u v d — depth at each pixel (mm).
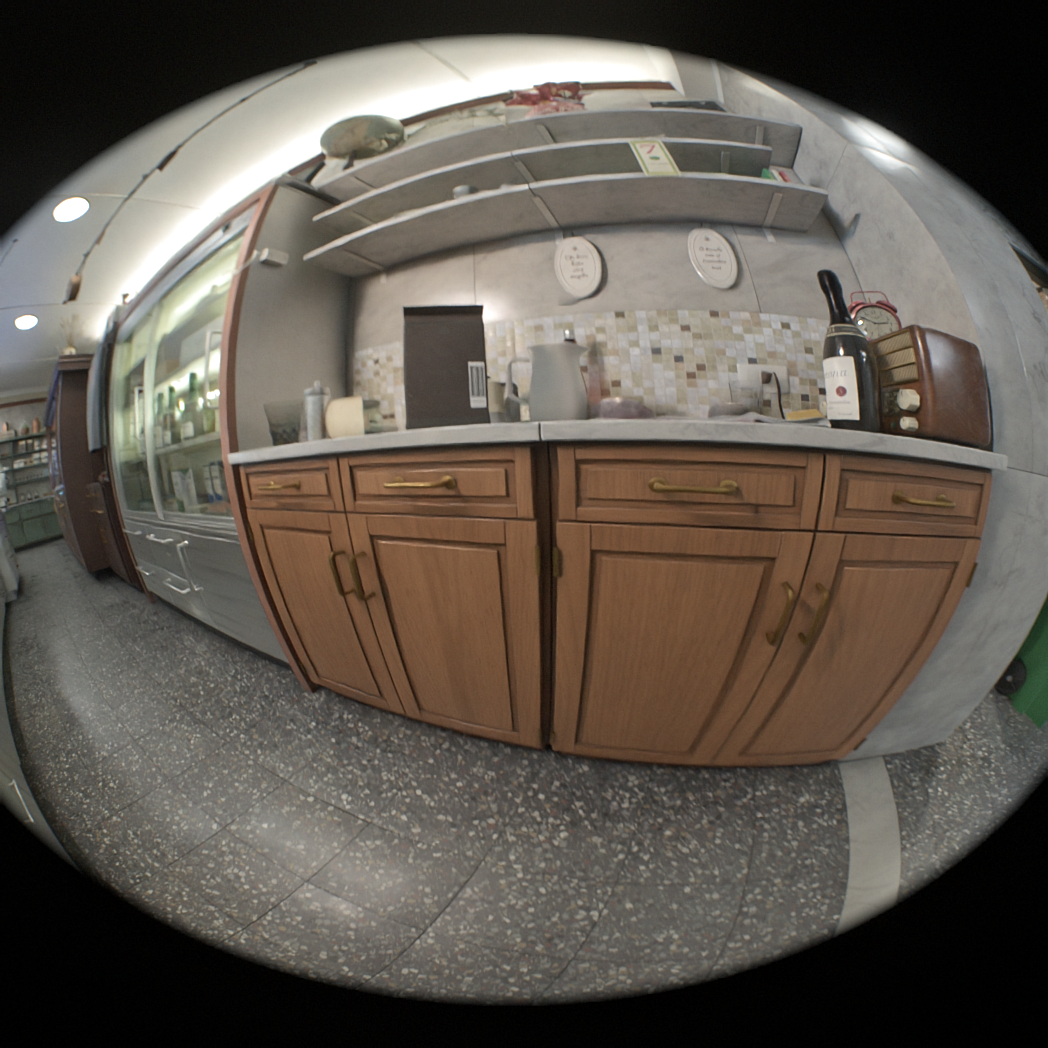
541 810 535
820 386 628
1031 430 179
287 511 683
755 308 617
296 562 725
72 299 712
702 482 418
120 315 935
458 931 166
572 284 728
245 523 781
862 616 378
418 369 522
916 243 176
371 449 548
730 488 375
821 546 381
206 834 288
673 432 398
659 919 163
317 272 792
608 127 331
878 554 350
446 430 493
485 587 571
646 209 530
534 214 597
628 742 587
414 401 537
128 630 1142
